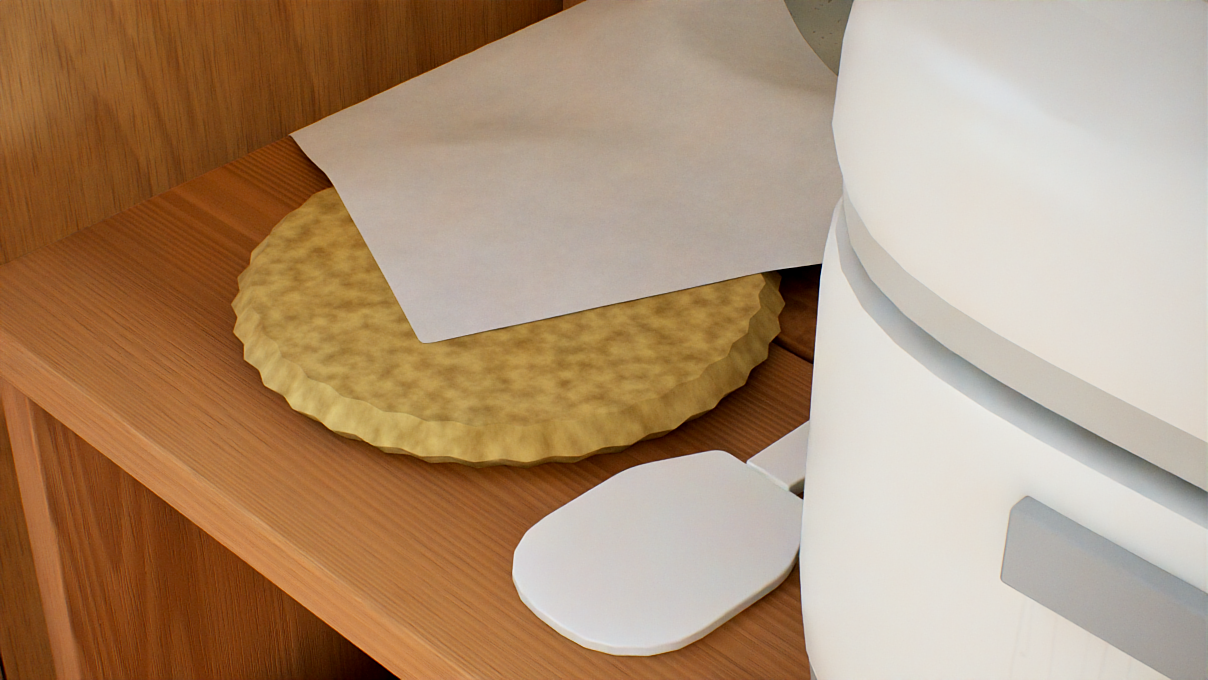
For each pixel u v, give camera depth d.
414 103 0.837
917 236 0.427
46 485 0.771
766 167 0.770
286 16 0.938
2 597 0.958
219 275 0.744
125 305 0.728
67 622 0.810
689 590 0.606
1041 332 0.408
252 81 0.939
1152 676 0.424
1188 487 0.411
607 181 0.764
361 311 0.698
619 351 0.680
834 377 0.479
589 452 0.651
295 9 0.940
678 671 0.585
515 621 0.601
